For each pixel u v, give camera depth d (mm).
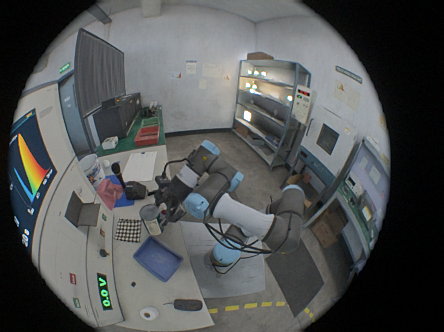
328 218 818
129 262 319
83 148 2224
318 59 630
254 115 2643
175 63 1767
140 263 308
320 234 851
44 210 82
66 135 192
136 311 157
